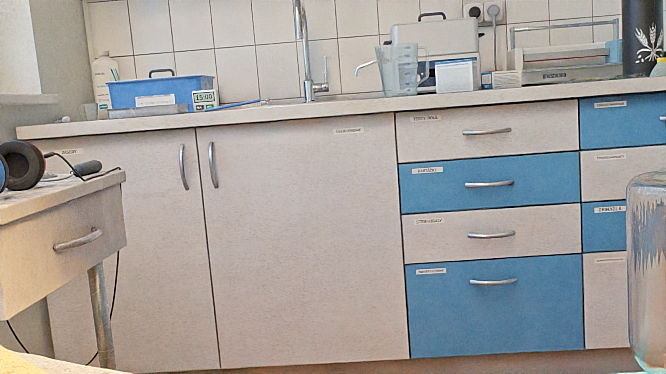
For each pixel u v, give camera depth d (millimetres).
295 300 1855
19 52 1976
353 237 1821
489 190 1784
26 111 1895
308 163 1798
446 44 1986
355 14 2285
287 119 1803
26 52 1975
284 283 1850
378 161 1787
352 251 1827
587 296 1812
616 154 1753
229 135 1797
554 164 1765
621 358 1895
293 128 1786
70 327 1900
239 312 1869
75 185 1088
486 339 1844
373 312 1849
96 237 1104
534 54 2056
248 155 1803
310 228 1823
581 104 1739
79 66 2273
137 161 1820
